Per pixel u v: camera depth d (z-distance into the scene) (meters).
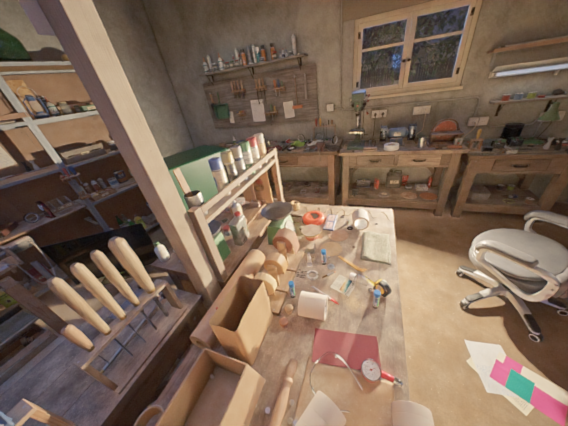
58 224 2.624
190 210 0.883
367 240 1.227
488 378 1.287
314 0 2.365
